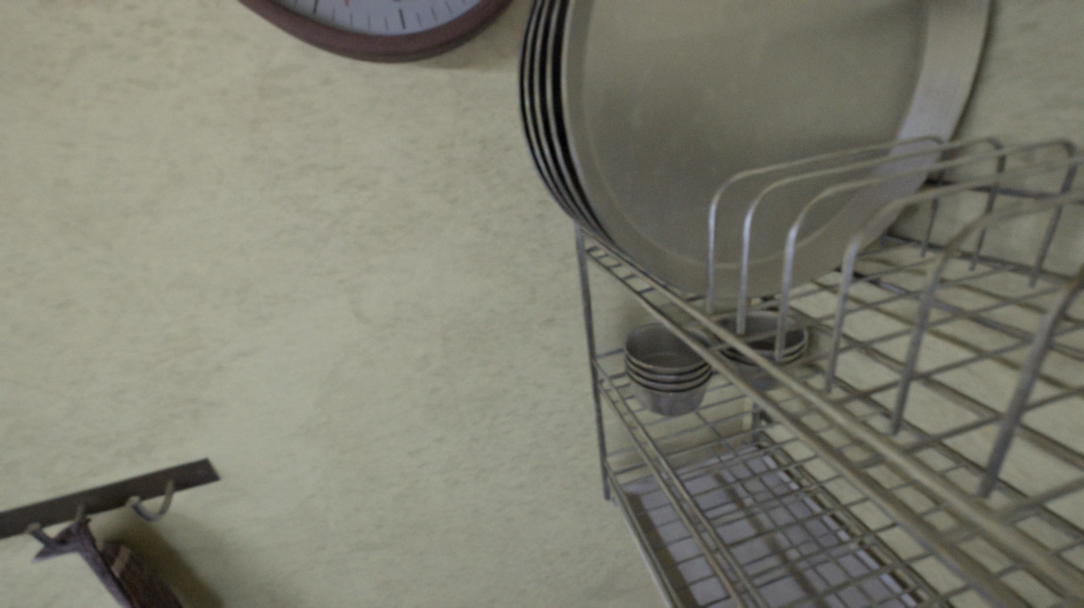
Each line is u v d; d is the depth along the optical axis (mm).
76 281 370
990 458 134
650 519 528
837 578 437
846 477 156
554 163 286
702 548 300
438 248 431
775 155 276
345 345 447
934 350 342
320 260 409
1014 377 294
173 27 323
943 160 274
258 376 437
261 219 385
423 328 460
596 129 245
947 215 311
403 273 433
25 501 430
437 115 386
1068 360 265
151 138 345
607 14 226
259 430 460
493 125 400
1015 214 136
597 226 274
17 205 341
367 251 416
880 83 275
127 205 358
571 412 549
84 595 485
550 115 245
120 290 380
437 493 548
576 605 701
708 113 256
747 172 244
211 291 397
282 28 305
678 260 283
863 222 164
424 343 466
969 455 334
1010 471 309
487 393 509
